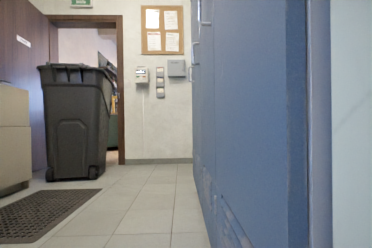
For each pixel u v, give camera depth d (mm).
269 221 217
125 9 2937
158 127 2961
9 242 952
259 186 243
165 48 2947
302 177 179
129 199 1511
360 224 106
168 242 939
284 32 180
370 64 99
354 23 108
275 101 199
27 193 1687
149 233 1022
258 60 241
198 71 1037
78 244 934
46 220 1174
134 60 2945
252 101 263
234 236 359
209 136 668
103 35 4865
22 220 1171
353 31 109
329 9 177
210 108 636
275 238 203
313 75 177
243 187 307
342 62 116
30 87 2461
